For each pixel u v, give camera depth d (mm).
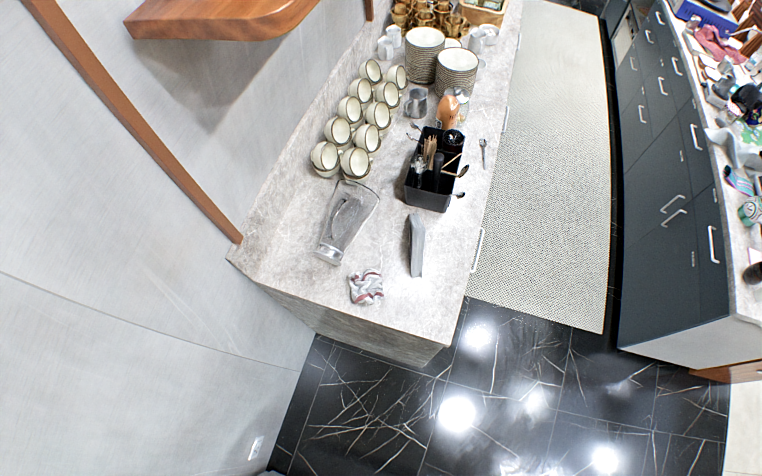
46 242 377
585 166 2322
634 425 1638
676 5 1632
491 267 2036
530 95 2605
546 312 1919
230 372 1046
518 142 2405
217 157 726
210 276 827
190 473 895
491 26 1423
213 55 598
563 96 2610
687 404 1653
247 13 331
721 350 1280
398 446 1667
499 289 1982
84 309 468
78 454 473
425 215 1090
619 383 1740
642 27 2115
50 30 276
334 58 1127
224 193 793
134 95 459
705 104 1328
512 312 1933
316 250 962
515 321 1912
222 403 1031
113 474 569
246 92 746
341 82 1204
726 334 1119
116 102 406
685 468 1502
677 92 1585
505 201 2210
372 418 1727
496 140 1207
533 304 1941
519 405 1729
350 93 1180
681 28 1618
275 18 337
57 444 425
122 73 421
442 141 1060
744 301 937
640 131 2013
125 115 430
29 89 292
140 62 445
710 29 1537
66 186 390
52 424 416
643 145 1945
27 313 361
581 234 2109
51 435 413
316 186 1141
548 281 1992
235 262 891
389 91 1212
